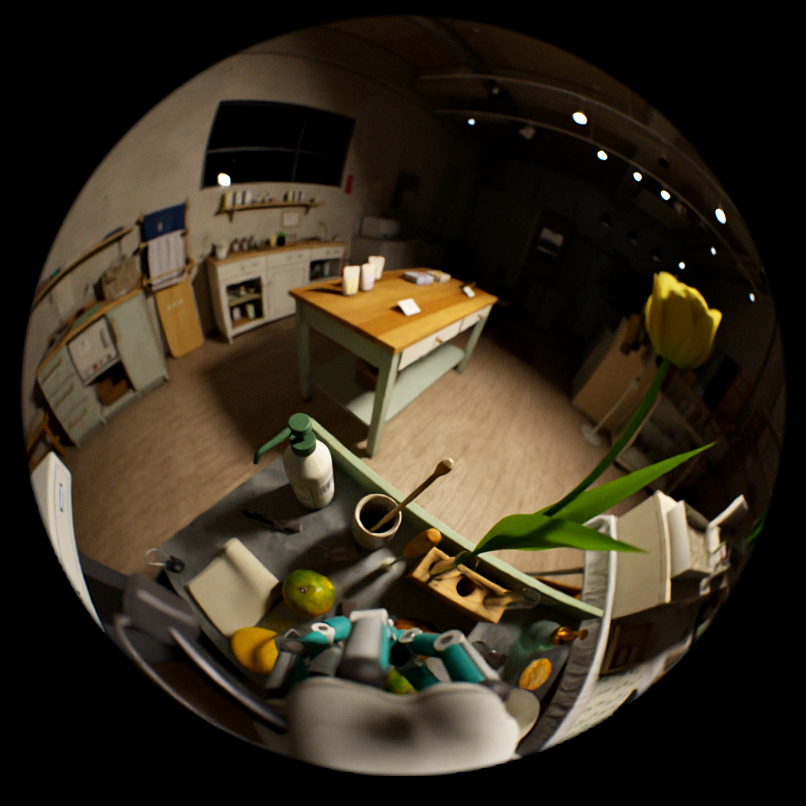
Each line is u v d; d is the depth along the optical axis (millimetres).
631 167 983
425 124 1931
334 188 1978
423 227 3662
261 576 257
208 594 197
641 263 2906
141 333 943
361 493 431
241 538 302
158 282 1035
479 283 5462
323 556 326
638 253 2840
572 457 1698
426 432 1605
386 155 2059
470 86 917
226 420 1287
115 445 780
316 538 346
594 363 2117
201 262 1397
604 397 2003
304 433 263
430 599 302
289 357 1880
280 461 436
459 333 2895
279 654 60
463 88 999
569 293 4538
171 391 1289
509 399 2095
